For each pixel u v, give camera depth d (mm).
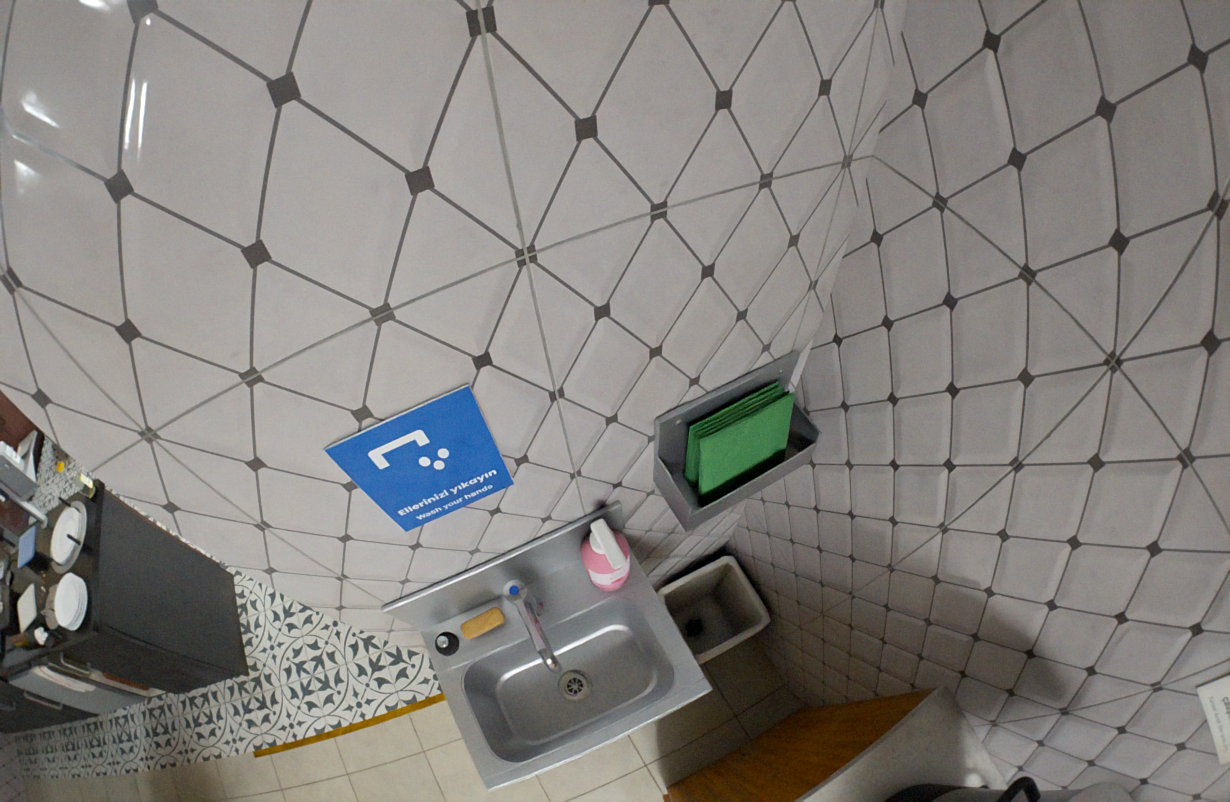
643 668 873
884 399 614
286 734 1306
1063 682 389
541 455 588
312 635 1553
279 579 516
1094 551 340
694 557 1357
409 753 1314
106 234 183
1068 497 367
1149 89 156
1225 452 177
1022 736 465
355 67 213
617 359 522
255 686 1405
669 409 653
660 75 304
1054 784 386
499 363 444
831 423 750
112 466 282
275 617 1585
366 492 475
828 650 1043
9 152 102
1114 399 292
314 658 1499
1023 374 391
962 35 289
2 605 665
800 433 774
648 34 276
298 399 356
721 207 428
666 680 790
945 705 618
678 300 498
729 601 1490
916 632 694
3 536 781
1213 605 181
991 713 534
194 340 269
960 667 597
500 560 732
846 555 841
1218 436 184
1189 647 204
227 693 1369
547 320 433
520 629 814
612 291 445
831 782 577
